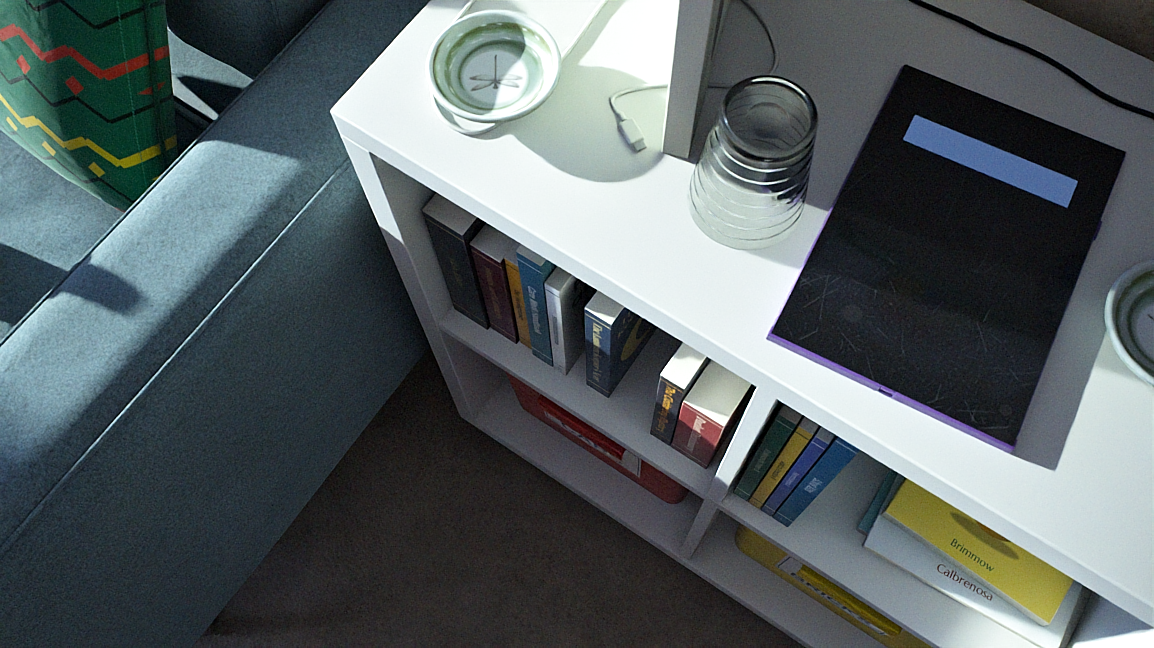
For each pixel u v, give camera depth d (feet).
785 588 4.192
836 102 2.332
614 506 4.336
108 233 2.819
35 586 2.593
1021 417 1.999
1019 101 2.325
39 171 3.457
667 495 4.162
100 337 2.648
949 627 3.020
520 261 2.695
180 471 2.924
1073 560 1.925
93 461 2.592
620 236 2.203
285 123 2.901
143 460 2.717
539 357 3.357
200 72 3.576
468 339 3.406
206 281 2.719
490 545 4.376
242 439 3.160
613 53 2.395
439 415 4.611
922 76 2.320
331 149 2.882
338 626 4.253
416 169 2.316
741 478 3.008
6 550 2.486
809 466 2.569
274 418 3.282
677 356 2.747
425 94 2.357
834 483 3.195
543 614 4.260
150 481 2.805
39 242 3.359
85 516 2.629
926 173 2.220
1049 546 1.937
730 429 3.183
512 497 4.457
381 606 4.282
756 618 4.241
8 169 3.457
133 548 2.909
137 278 2.714
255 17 3.138
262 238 2.786
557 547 4.369
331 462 3.895
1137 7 2.341
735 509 3.167
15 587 2.539
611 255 2.186
